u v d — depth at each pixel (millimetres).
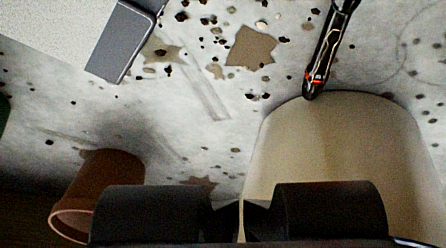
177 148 403
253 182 298
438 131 354
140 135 392
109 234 81
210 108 354
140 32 280
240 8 276
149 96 349
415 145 303
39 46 297
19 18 278
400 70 306
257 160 315
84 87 347
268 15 278
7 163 449
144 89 343
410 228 241
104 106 364
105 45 290
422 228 244
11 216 473
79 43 291
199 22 287
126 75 332
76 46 293
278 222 91
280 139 308
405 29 278
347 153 275
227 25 287
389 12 269
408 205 253
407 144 296
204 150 402
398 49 291
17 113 381
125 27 277
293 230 82
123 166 402
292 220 83
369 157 274
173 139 392
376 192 88
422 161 294
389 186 259
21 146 422
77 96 356
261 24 280
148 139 395
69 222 408
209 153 405
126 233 81
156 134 388
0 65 335
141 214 82
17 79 346
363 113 304
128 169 404
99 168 393
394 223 240
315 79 295
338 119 299
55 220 392
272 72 317
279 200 90
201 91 339
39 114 380
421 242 232
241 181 439
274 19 280
